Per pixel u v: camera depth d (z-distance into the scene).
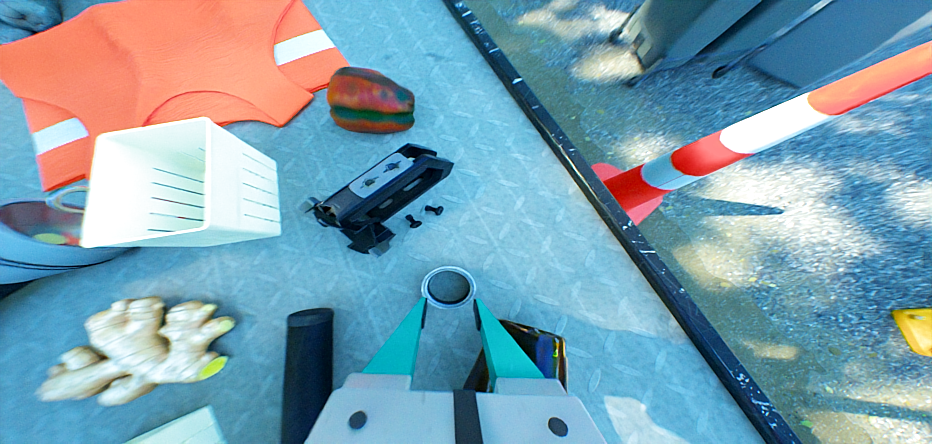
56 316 0.254
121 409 0.227
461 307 0.232
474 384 0.171
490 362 0.129
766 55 1.297
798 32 1.171
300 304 0.242
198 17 0.335
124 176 0.213
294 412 0.184
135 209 0.214
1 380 0.241
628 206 1.046
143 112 0.299
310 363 0.195
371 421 0.081
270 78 0.305
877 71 0.403
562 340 0.177
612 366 0.212
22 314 0.257
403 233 0.254
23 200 0.214
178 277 0.257
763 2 0.994
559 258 0.238
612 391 0.207
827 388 0.979
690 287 1.104
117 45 0.316
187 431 0.199
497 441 0.075
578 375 0.212
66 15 0.376
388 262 0.247
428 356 0.223
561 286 0.231
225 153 0.213
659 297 0.223
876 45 1.061
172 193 0.246
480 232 0.249
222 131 0.216
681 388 0.205
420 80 0.303
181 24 0.333
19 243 0.190
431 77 0.303
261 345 0.234
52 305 0.257
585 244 0.240
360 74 0.222
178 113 0.303
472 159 0.271
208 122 0.203
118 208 0.204
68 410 0.230
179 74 0.317
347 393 0.091
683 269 1.125
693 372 0.207
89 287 0.260
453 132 0.281
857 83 0.422
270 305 0.243
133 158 0.223
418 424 0.080
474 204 0.257
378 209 0.256
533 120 0.272
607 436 0.199
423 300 0.190
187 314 0.223
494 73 0.299
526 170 0.263
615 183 0.999
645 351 0.213
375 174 0.200
